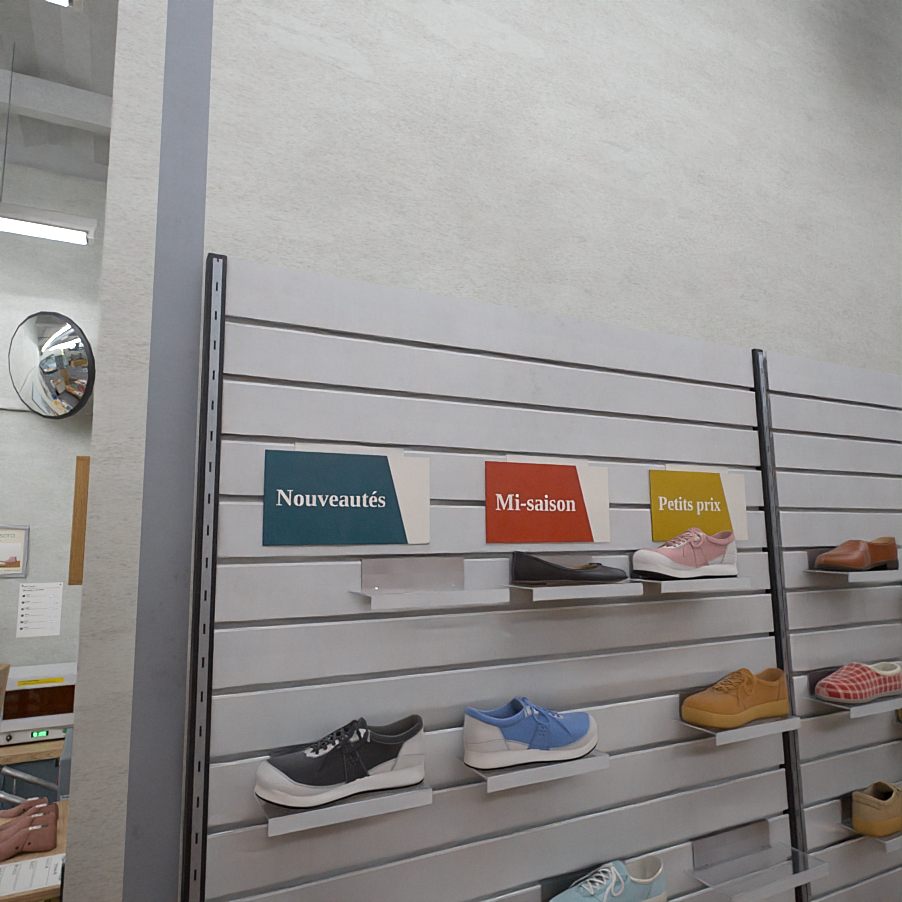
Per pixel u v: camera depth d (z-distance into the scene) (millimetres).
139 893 976
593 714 1346
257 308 1145
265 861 1036
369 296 1244
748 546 1610
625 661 1399
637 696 1420
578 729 1195
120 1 1133
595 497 1414
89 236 3273
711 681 1500
